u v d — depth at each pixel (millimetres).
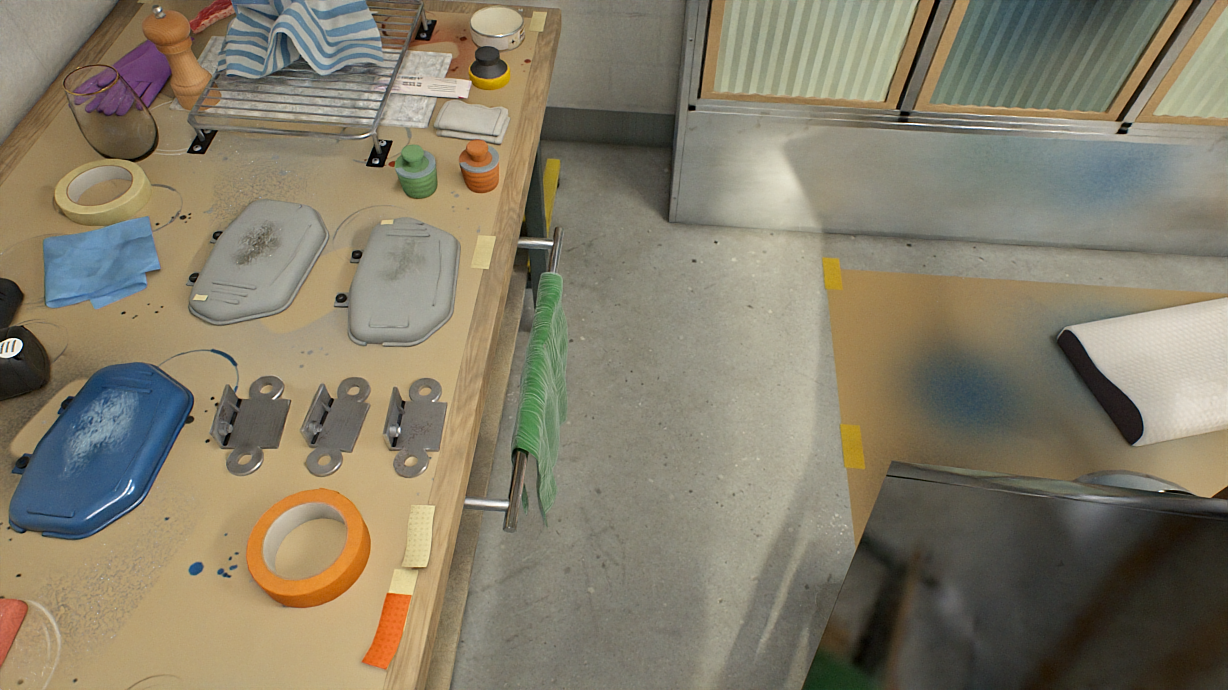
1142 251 2346
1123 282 2280
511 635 1659
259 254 1030
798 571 1753
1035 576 998
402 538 832
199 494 858
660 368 2070
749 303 2207
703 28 1883
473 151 1097
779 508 1841
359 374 954
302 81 1282
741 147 2148
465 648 1642
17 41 1208
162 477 869
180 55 1170
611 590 1719
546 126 2560
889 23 1859
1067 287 2264
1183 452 1954
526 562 1752
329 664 757
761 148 2146
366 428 910
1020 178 2165
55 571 807
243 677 749
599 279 2249
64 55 1300
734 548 1781
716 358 2093
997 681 929
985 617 989
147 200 1116
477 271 1055
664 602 1706
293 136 1209
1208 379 1959
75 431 872
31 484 835
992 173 2158
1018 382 2066
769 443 1943
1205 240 2297
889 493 1186
